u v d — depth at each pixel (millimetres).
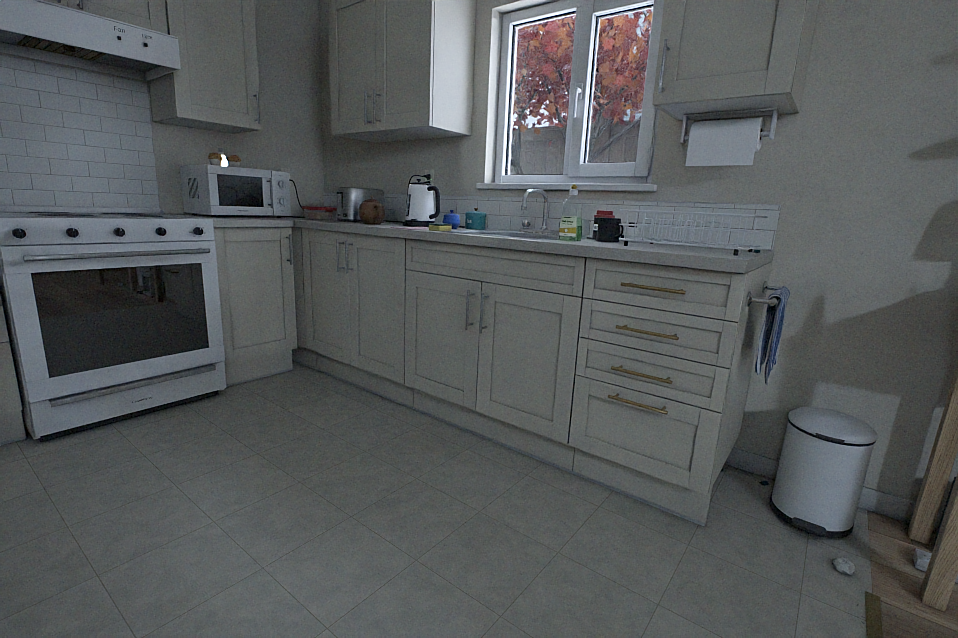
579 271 1651
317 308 2695
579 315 1678
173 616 1152
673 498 1638
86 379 1948
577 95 2174
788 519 1615
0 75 2040
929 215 1499
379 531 1493
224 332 2456
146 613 1156
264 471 1793
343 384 2693
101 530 1434
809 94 1638
